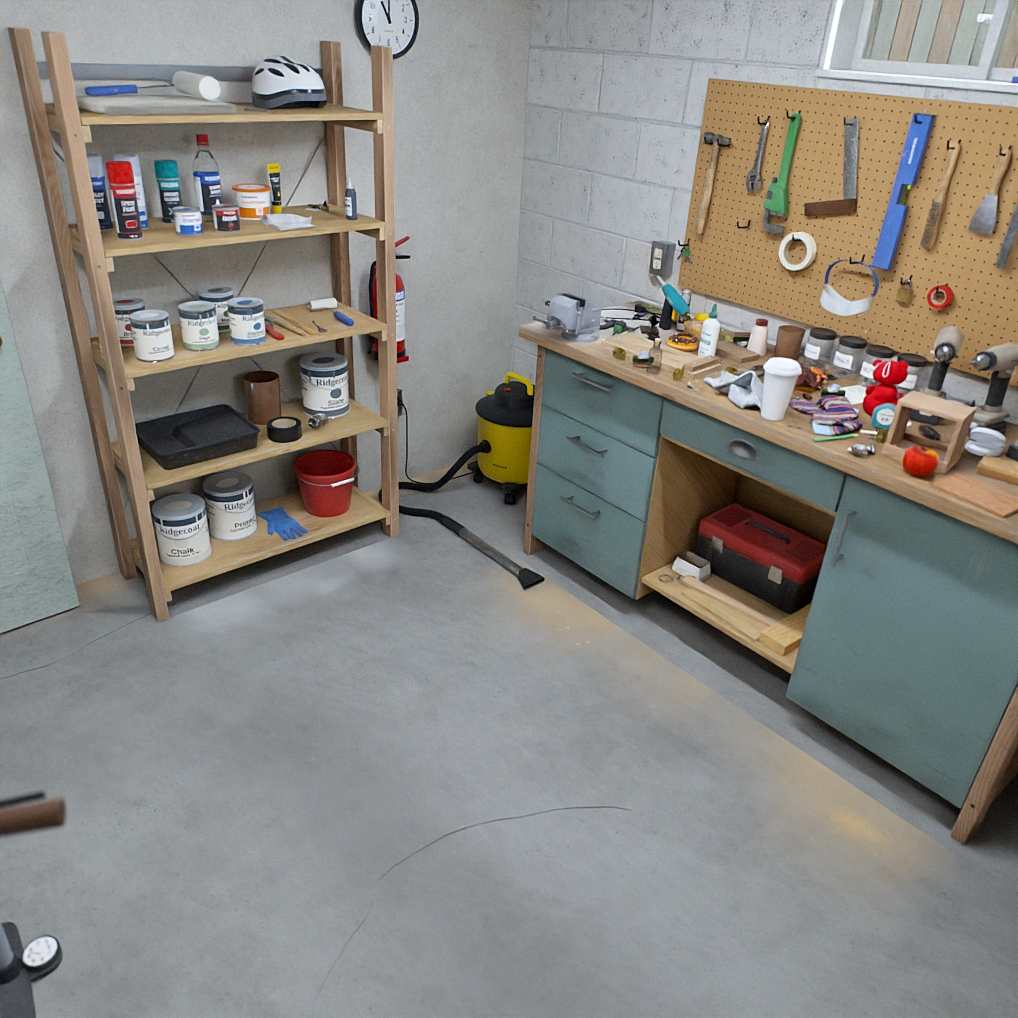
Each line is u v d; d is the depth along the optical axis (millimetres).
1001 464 1993
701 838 2148
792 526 2932
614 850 2102
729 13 2599
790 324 2743
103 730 2363
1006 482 1976
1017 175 2117
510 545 3323
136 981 1758
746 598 2750
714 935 1916
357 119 2533
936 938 1938
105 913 1886
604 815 2195
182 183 2638
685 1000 1783
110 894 1927
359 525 3188
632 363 2563
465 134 3230
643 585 2879
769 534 2784
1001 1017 1786
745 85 2602
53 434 2691
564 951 1864
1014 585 1884
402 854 2060
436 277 3413
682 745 2428
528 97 3336
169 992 1742
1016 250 2166
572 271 3421
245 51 2601
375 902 1944
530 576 3092
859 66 2486
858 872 2083
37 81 2228
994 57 2234
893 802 2284
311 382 2999
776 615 2676
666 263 3001
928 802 2290
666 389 2423
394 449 3149
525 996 1773
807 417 2260
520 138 3404
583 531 2969
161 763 2270
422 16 2927
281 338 2691
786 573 2656
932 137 2241
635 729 2474
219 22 2522
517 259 3657
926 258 2339
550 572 3172
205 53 2531
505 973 1814
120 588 2945
